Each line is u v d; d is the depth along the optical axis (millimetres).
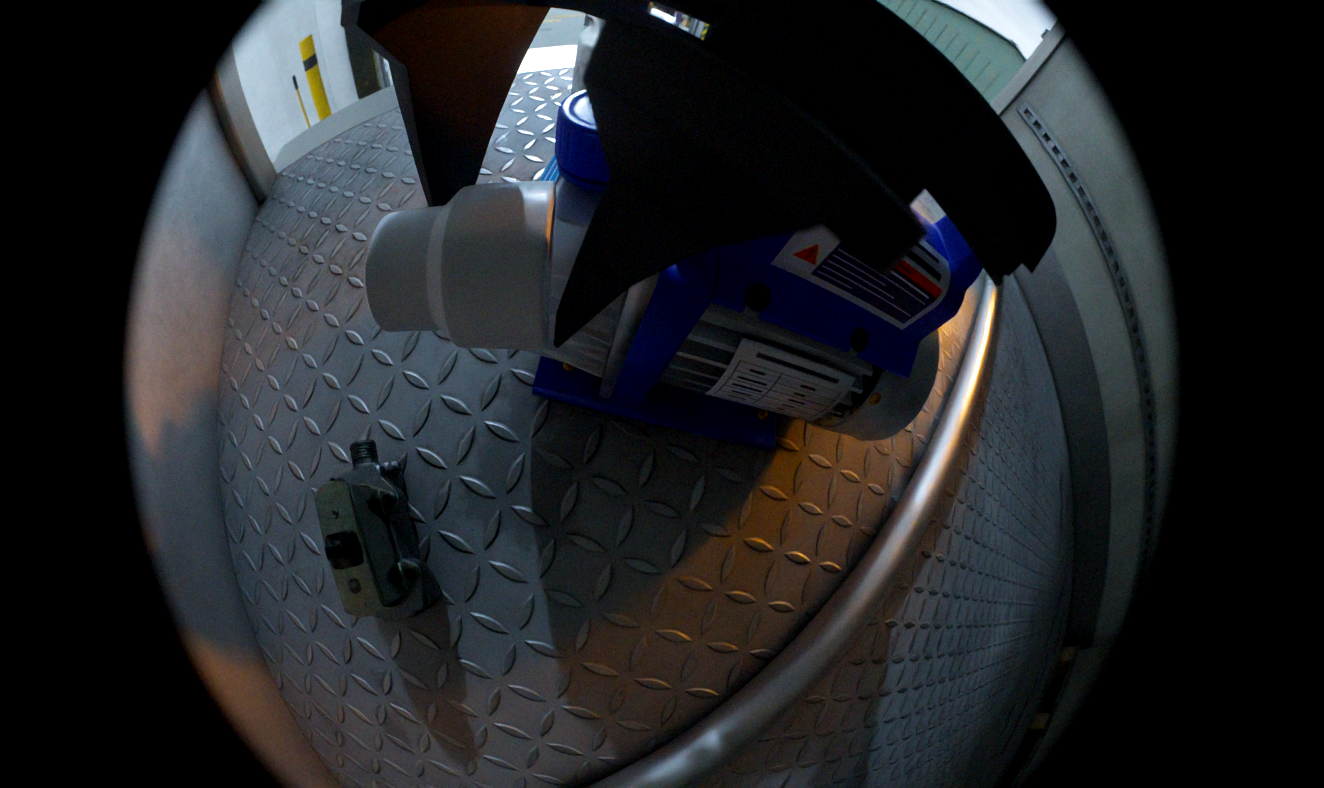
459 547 188
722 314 150
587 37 213
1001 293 608
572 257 126
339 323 205
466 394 220
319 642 121
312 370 187
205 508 81
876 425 188
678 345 149
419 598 140
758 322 154
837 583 239
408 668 145
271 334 177
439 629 164
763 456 259
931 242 115
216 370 132
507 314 74
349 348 203
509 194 69
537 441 224
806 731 187
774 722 153
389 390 205
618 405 230
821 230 112
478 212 66
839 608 201
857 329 146
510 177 287
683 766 134
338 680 114
